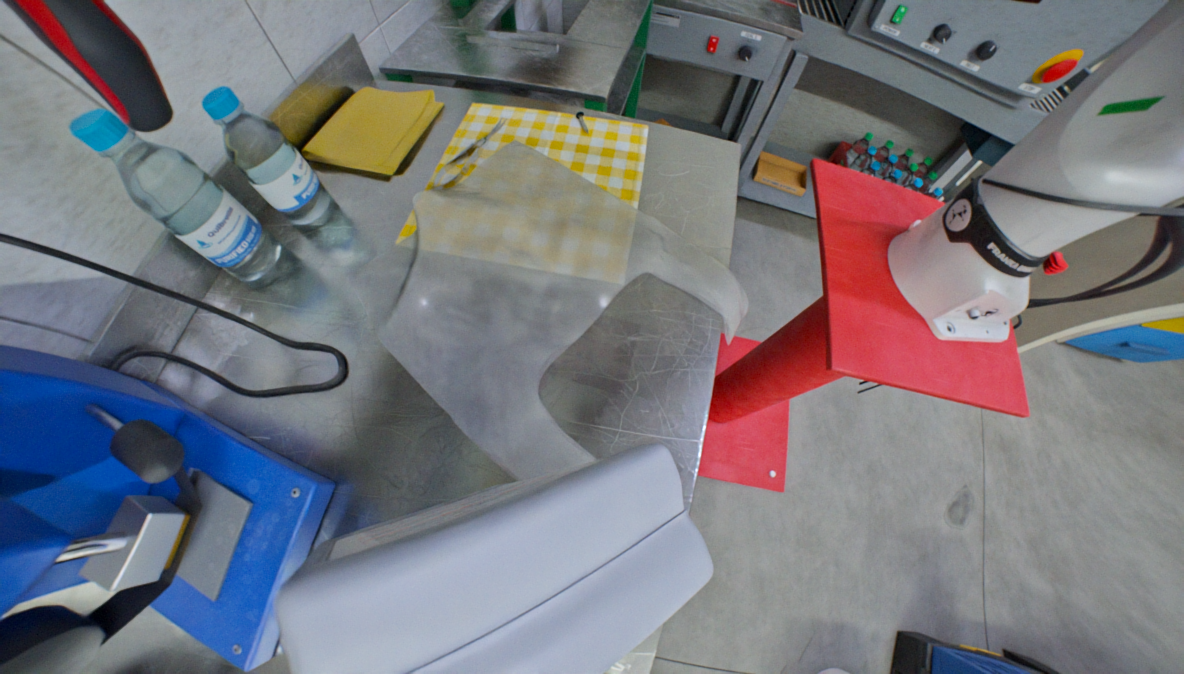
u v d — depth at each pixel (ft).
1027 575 2.877
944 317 1.218
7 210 0.657
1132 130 0.609
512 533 0.311
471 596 0.270
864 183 1.545
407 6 1.793
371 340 1.131
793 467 3.542
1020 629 2.685
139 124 0.483
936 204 1.517
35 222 0.696
